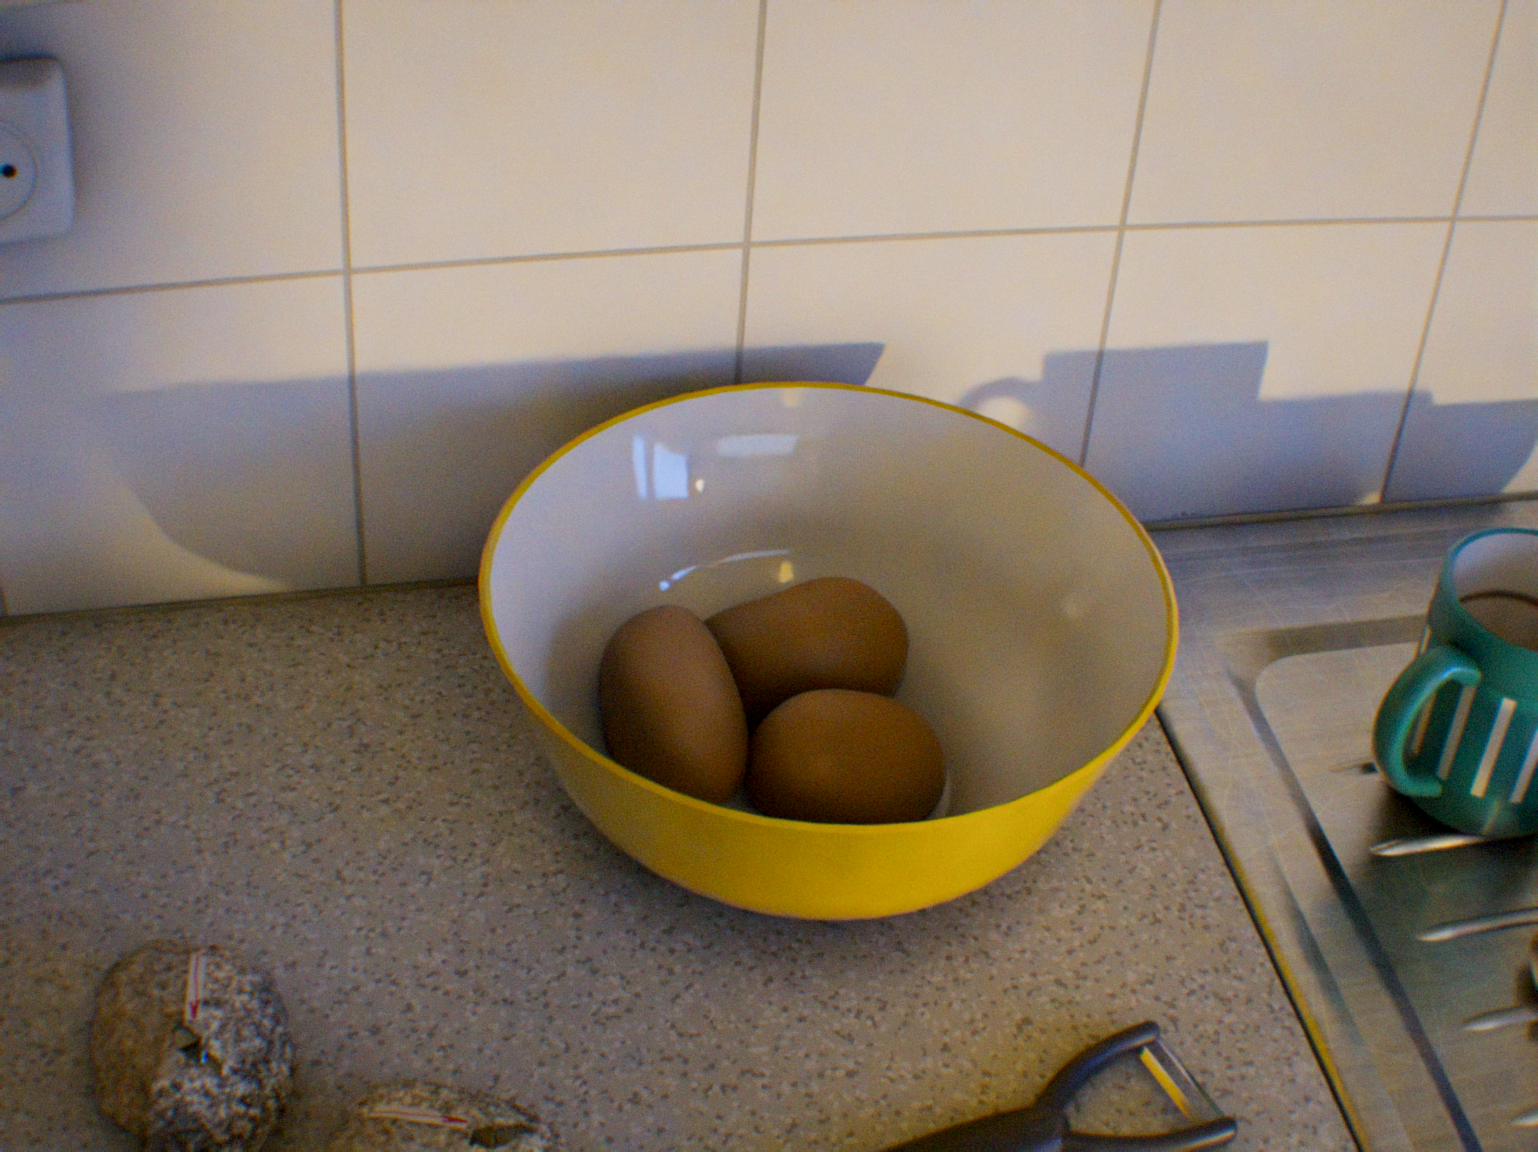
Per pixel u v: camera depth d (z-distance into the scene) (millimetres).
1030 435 948
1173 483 982
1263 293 927
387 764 844
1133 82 849
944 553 889
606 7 782
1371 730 910
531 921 790
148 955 708
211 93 767
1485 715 824
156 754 837
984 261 887
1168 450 969
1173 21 835
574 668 840
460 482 898
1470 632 813
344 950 772
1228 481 988
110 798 817
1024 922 808
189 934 771
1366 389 972
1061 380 933
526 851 816
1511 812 849
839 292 881
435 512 905
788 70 814
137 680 868
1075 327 917
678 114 816
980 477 875
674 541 880
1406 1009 791
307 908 785
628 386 887
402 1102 676
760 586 896
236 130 778
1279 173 890
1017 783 831
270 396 852
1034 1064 757
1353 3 846
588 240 841
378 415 869
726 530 890
